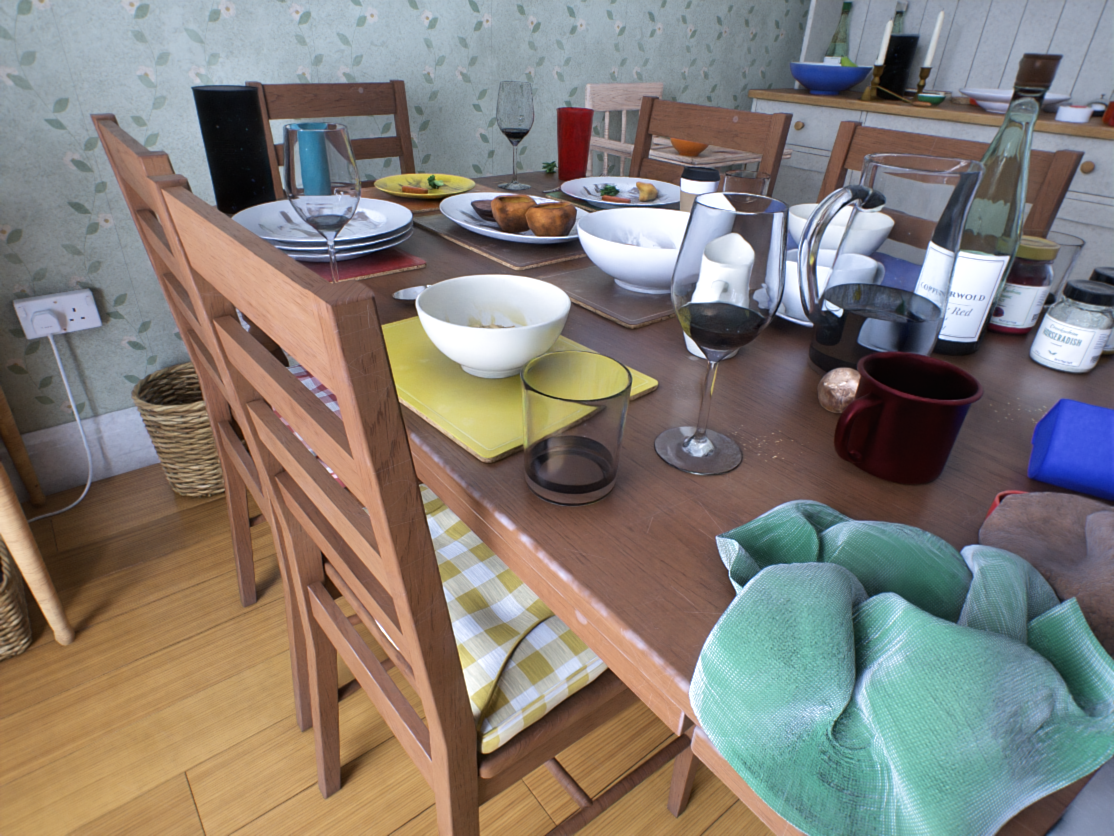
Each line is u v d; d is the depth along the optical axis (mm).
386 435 393
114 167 928
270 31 1558
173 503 1651
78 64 1374
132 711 1157
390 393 382
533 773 1086
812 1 2487
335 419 481
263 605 1377
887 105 2153
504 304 713
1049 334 720
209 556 1494
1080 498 447
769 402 639
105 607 1356
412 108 1841
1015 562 364
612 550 449
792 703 313
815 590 331
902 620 319
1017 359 749
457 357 616
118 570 1447
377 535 448
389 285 884
